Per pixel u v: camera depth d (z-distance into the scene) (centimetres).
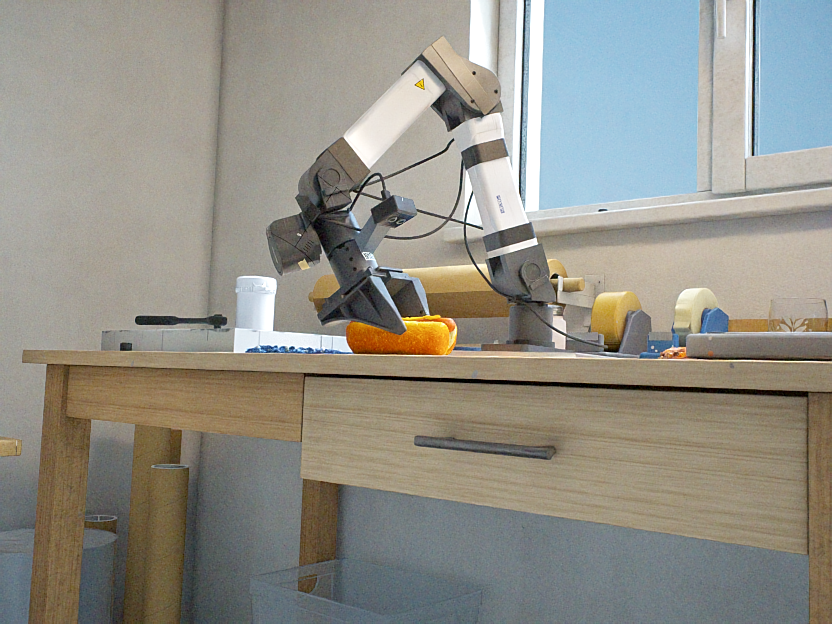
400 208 108.0
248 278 150.7
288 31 232.0
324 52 222.0
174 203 237.1
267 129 234.3
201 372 126.3
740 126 159.4
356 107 212.9
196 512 240.4
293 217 112.2
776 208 142.1
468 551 180.5
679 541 151.9
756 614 142.7
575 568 164.4
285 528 216.8
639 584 156.0
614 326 142.3
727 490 76.2
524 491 89.4
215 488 236.0
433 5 199.3
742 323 117.2
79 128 216.4
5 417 200.7
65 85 213.8
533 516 171.2
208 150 246.3
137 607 191.5
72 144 214.8
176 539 184.1
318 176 111.3
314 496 197.0
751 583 143.6
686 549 151.0
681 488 78.8
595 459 84.6
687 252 155.3
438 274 172.2
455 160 191.4
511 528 174.3
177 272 237.4
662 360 76.8
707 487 77.3
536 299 120.7
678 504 78.9
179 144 238.8
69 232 213.7
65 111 213.7
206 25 246.8
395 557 193.1
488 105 119.5
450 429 96.2
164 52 235.8
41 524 150.1
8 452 130.5
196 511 240.5
